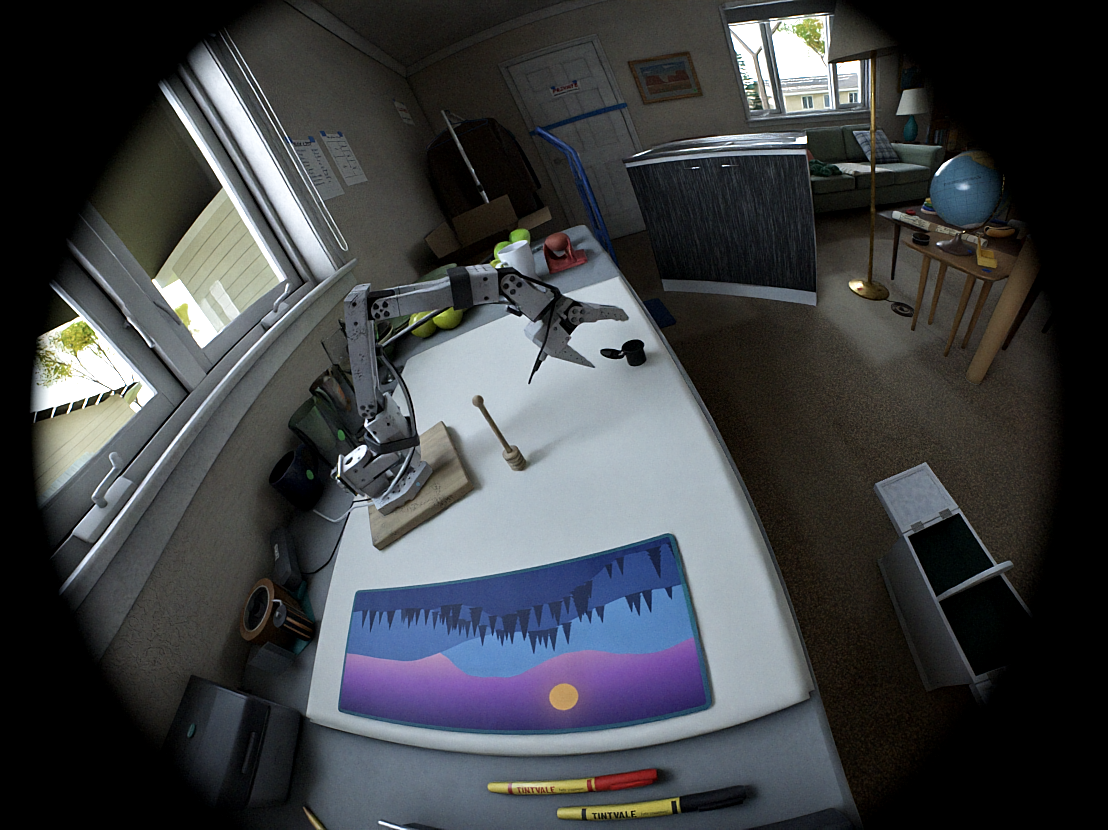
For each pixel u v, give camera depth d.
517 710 0.232
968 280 0.725
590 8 1.644
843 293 1.533
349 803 0.191
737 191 1.377
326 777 0.214
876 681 0.496
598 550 0.325
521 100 2.252
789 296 1.634
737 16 1.557
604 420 0.442
